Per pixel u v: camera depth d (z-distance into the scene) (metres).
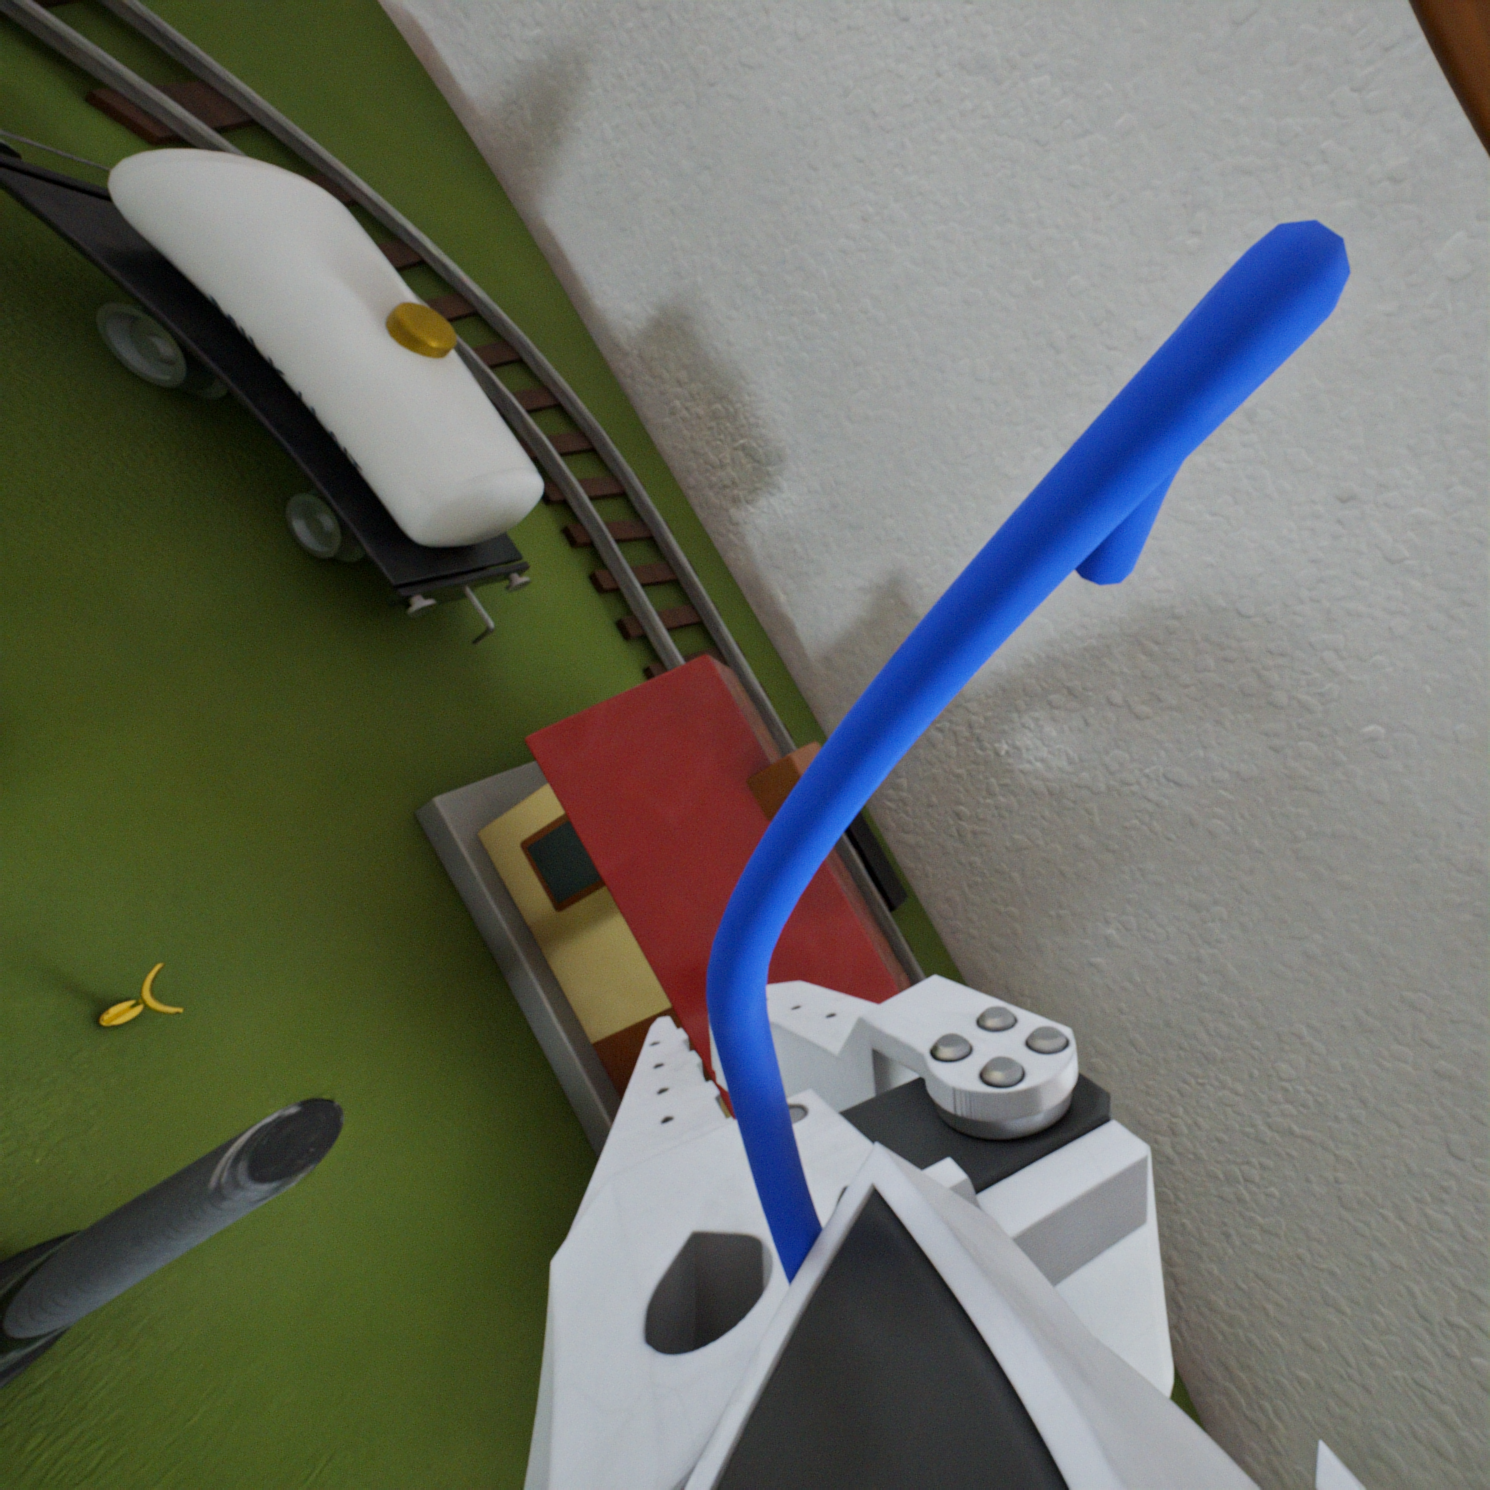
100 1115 0.196
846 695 0.447
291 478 0.280
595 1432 0.083
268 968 0.217
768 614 0.457
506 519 0.270
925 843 0.444
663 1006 0.236
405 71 0.437
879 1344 0.068
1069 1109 0.117
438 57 0.473
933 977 0.144
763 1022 0.066
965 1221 0.078
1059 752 0.404
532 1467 0.099
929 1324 0.067
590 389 0.420
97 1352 0.190
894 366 0.402
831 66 0.388
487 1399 0.218
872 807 0.453
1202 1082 0.406
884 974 0.234
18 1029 0.196
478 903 0.251
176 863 0.215
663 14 0.416
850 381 0.412
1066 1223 0.100
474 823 0.256
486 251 0.411
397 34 0.448
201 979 0.209
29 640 0.222
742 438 0.443
